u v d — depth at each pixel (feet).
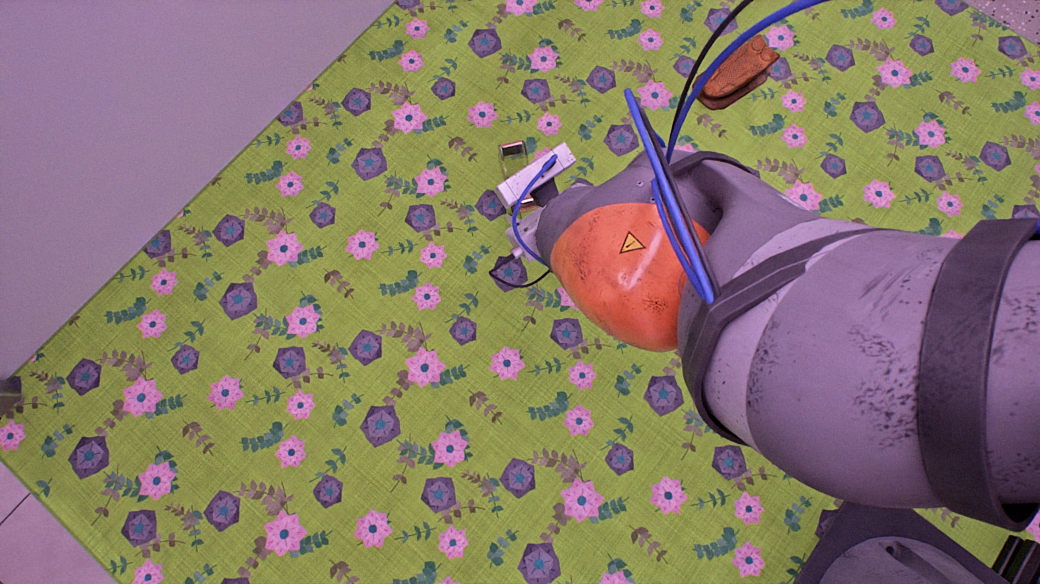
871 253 0.762
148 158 2.406
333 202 2.773
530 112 2.899
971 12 3.056
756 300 0.822
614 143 2.856
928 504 0.748
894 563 2.084
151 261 2.695
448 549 2.383
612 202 1.370
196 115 2.468
